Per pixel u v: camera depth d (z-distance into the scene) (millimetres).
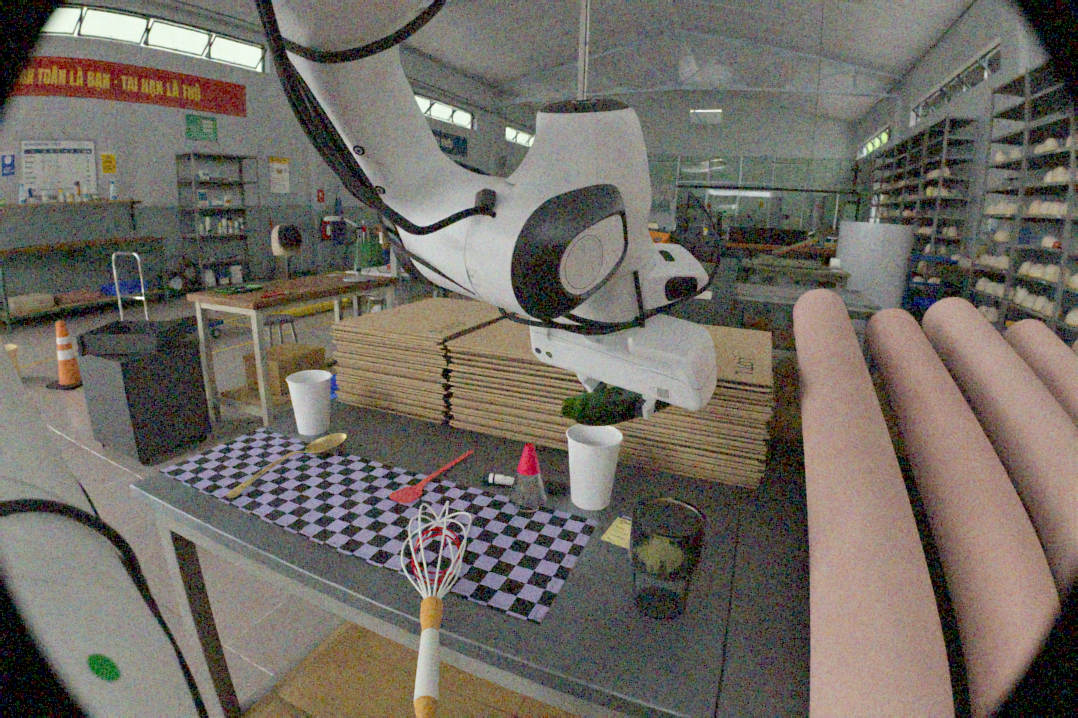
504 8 9739
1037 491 539
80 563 121
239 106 7415
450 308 1307
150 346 2216
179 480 781
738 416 812
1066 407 695
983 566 434
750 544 681
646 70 14992
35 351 3955
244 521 691
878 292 4129
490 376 981
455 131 12964
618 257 369
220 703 874
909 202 8269
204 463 842
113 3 5351
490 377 975
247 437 949
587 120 343
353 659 1052
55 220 5319
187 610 818
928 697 312
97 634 100
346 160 364
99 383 2200
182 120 6627
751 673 472
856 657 361
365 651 1076
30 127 4807
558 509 758
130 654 104
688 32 12064
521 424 978
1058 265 3836
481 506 758
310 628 1410
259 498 750
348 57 232
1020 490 583
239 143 7537
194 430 2452
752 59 12909
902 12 7507
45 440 173
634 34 12107
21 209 4913
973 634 396
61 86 5040
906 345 861
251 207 7475
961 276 5448
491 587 591
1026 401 652
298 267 8988
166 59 6229
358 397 1119
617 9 10584
